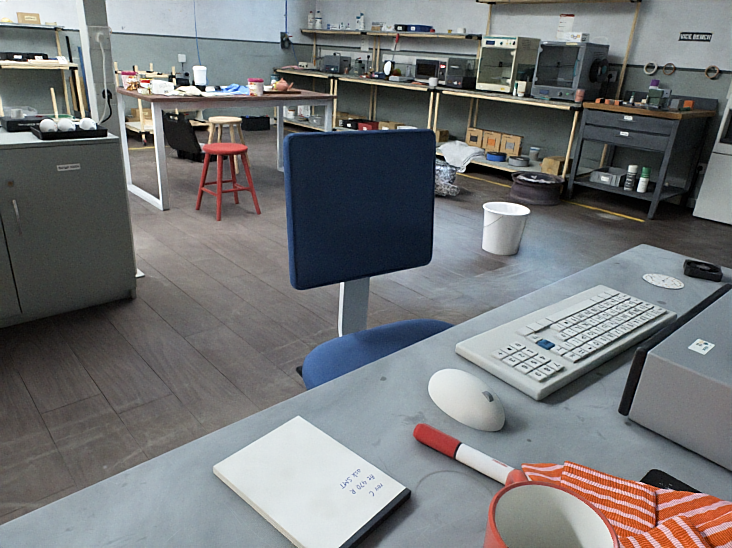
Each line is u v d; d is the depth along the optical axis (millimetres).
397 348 1299
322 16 7592
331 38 7554
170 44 6509
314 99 4177
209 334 2174
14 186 1953
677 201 4685
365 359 1243
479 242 3435
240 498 467
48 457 1501
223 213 3687
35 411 1677
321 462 502
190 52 6698
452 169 4387
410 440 549
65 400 1735
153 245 3053
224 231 3345
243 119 7066
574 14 4994
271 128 7414
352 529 434
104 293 2306
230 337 2162
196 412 1718
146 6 6197
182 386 1841
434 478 502
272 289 2603
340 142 1207
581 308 822
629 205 4563
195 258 2910
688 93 4451
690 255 3441
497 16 5583
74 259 2177
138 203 3790
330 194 1220
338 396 611
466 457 512
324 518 442
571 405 621
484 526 454
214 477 487
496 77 5190
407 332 1368
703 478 523
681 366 539
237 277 2710
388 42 6780
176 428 1643
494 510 349
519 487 370
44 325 2164
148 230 3280
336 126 6987
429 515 462
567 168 4818
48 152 1990
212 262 2872
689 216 4341
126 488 470
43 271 2114
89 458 1507
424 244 1414
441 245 3339
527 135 5629
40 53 5610
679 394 546
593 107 4300
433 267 2991
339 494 467
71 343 2052
